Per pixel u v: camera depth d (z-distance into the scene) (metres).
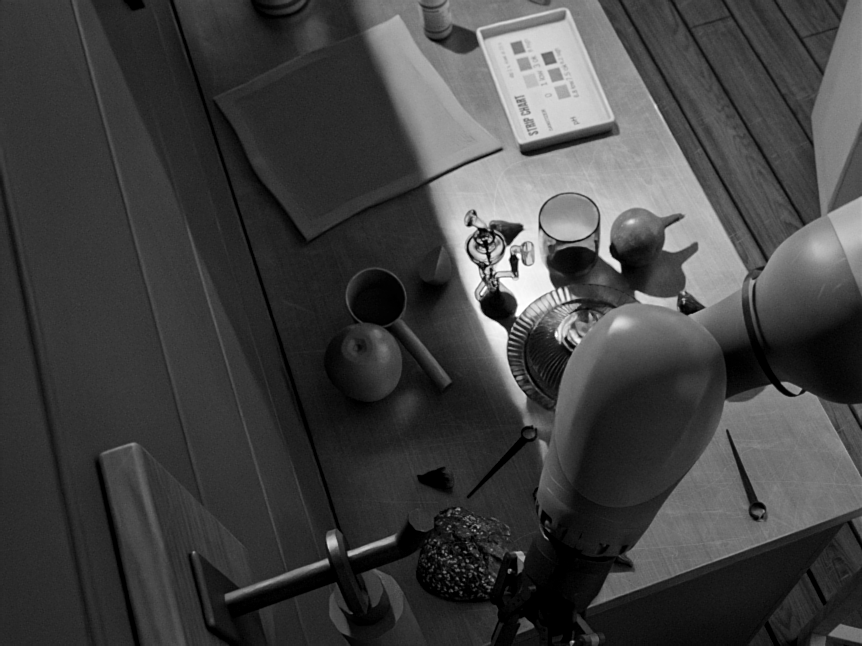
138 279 0.493
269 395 0.830
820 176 2.163
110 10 0.725
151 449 0.403
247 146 1.156
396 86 1.188
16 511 0.255
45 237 0.364
